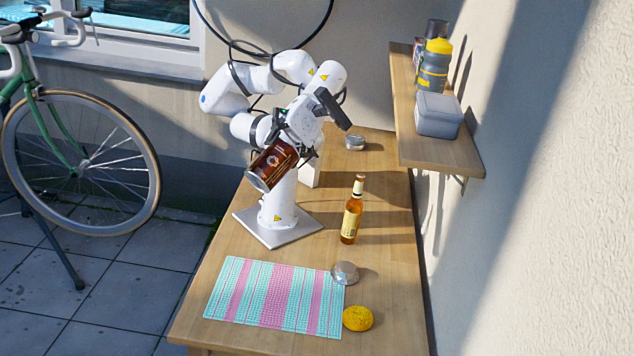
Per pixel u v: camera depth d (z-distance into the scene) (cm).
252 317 115.4
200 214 281.0
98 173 275.5
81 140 266.1
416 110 117.5
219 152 260.8
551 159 70.5
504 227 85.1
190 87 244.5
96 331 200.8
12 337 192.9
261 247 138.9
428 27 133.7
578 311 56.8
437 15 193.4
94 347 193.9
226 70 141.7
